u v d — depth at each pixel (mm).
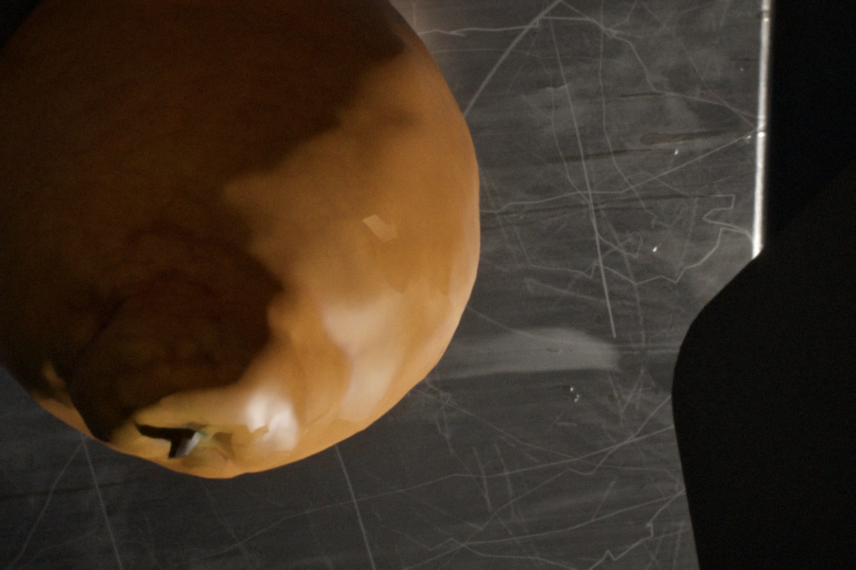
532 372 380
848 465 77
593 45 352
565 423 386
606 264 371
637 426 388
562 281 372
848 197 80
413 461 386
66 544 387
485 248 367
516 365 379
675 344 381
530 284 372
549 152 360
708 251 372
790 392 81
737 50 355
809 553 78
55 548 387
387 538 394
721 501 83
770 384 82
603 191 365
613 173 363
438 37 348
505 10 347
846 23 1324
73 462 379
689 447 86
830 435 78
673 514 398
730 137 362
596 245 369
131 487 383
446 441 385
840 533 77
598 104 357
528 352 378
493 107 355
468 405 382
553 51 351
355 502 389
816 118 1353
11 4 337
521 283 371
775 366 82
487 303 373
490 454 388
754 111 360
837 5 1318
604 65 353
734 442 83
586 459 390
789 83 1340
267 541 391
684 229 370
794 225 82
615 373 382
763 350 83
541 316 375
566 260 370
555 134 358
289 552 393
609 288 374
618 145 361
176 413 279
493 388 381
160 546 389
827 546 77
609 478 393
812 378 80
